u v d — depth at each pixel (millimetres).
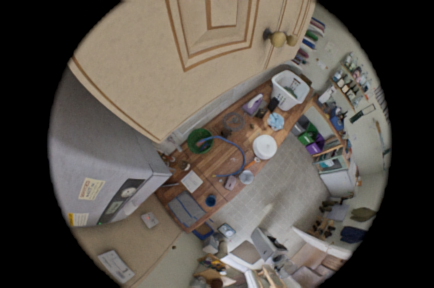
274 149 740
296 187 1523
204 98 154
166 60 67
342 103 774
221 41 92
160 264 374
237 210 1449
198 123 821
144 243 258
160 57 61
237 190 728
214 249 985
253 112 906
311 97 1303
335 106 899
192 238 1104
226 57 111
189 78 104
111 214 163
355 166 746
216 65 114
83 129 63
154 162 294
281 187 1543
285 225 1297
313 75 991
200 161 799
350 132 823
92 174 74
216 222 1384
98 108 120
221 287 290
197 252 875
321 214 1248
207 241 1150
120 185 153
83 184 56
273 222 1342
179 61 77
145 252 212
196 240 1122
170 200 697
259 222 1362
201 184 743
